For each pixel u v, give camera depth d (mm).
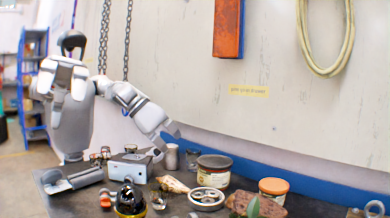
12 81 4283
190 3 741
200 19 718
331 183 503
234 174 707
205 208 492
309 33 490
